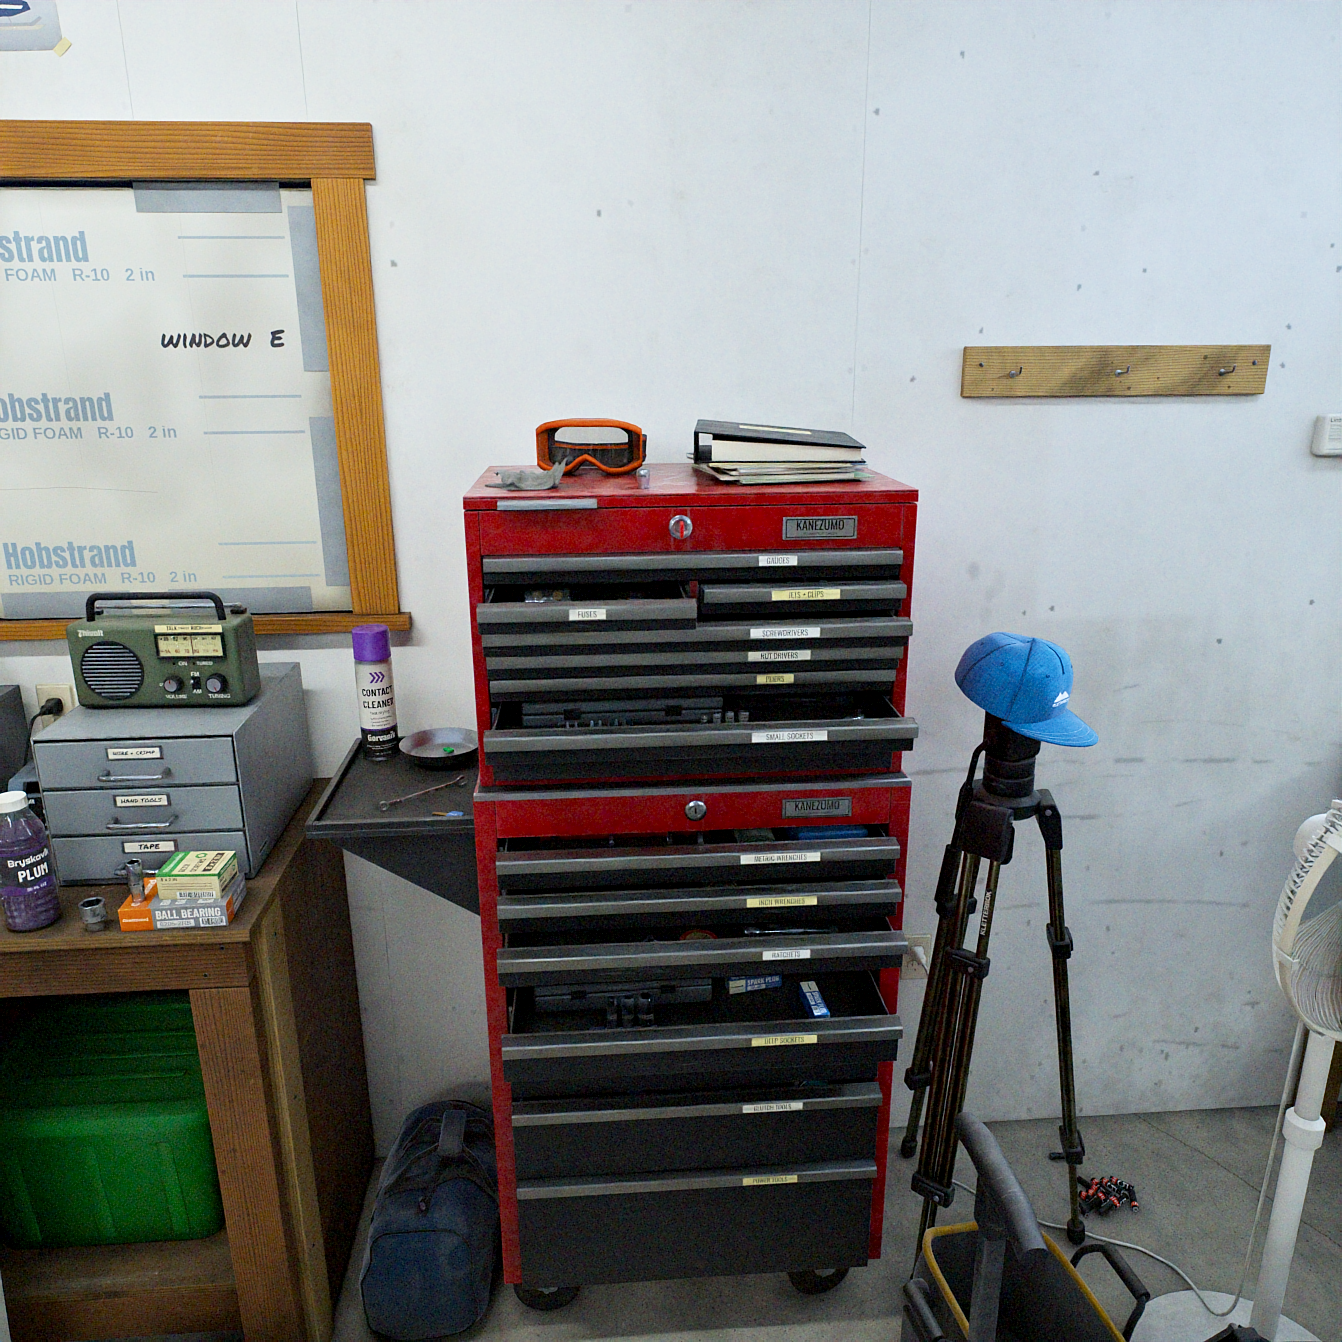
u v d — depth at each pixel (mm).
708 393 1914
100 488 1895
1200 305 1933
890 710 1577
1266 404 1996
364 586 1952
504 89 1747
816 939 1562
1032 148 1834
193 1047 1913
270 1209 1691
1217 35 1803
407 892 2159
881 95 1792
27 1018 1993
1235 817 2251
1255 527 2065
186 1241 1859
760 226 1838
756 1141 1759
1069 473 2006
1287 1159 1642
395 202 1785
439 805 1706
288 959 1720
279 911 1670
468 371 1872
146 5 1676
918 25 1765
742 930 1689
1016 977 2328
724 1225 1812
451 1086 2302
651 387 1904
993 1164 899
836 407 1938
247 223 1788
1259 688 2167
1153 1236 2120
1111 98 1820
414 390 1875
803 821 1641
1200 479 2029
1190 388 1956
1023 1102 2428
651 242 1833
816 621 1499
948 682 2112
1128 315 1929
